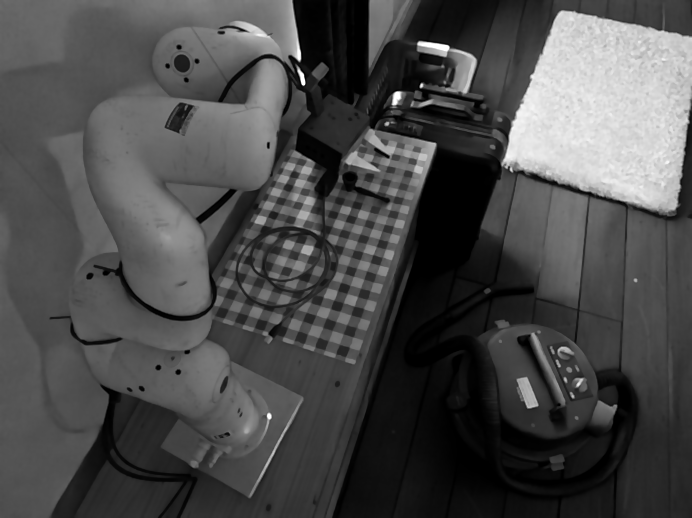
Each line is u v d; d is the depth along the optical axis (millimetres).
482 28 2427
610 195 1798
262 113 457
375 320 955
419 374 1470
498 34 2398
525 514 1263
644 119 1984
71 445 796
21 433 683
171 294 481
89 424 828
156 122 437
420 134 1284
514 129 1966
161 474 736
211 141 440
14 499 704
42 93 572
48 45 563
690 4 2513
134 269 461
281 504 781
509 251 1705
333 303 975
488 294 1577
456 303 1557
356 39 1301
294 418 851
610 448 1323
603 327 1544
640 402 1414
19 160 566
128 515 776
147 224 435
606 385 1308
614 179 1806
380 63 1912
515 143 1904
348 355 915
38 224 616
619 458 1298
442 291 1623
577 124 1986
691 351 1496
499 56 2303
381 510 1273
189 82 506
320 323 952
